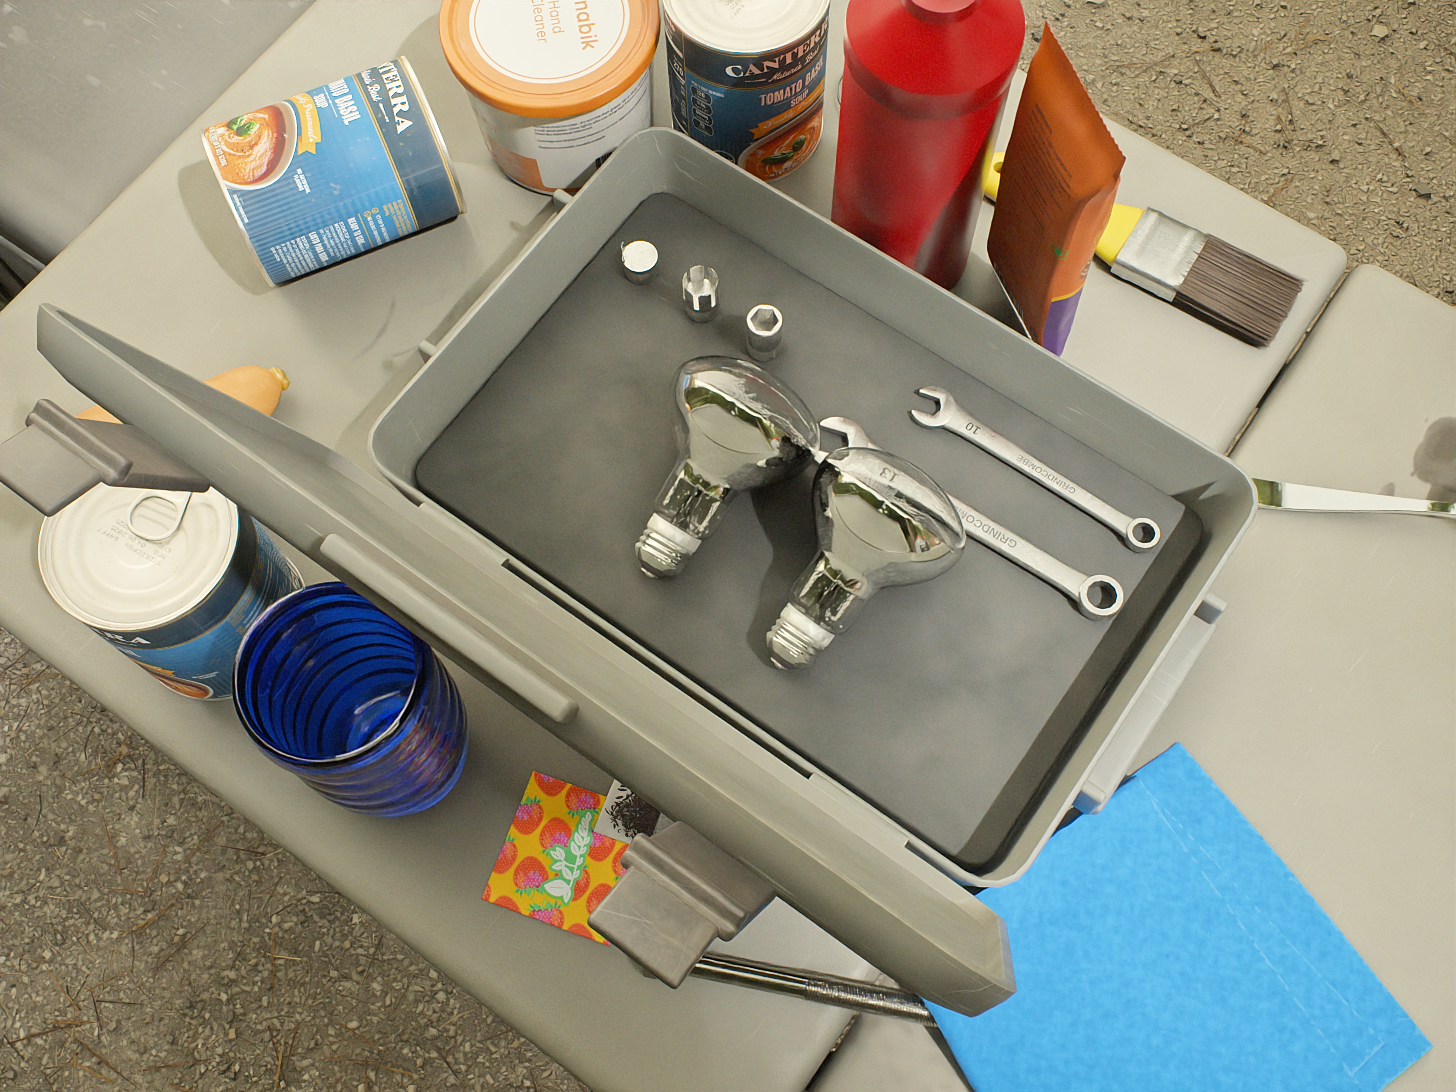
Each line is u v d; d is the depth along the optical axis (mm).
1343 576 761
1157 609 749
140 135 1057
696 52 759
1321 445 788
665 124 868
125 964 1431
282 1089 1388
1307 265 827
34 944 1439
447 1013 1411
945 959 400
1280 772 725
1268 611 755
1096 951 691
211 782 735
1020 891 696
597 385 773
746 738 661
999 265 775
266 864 1464
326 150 763
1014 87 874
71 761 1504
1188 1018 679
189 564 655
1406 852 710
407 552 600
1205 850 710
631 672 673
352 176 768
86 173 1046
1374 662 744
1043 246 705
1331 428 791
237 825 1478
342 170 766
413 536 686
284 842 725
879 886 551
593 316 788
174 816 1482
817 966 696
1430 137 1750
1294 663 745
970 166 710
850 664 717
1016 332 739
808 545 740
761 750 659
